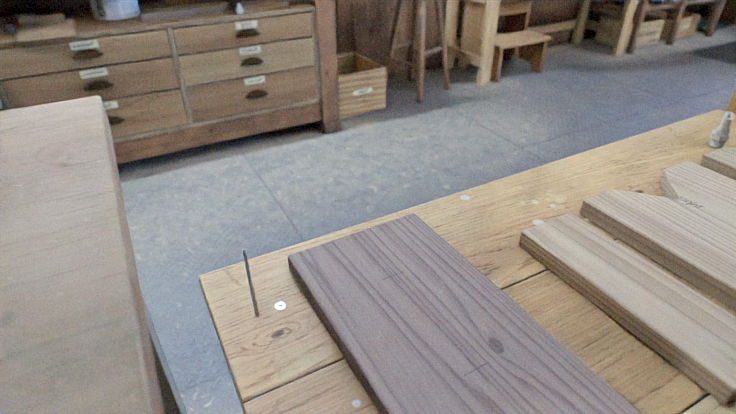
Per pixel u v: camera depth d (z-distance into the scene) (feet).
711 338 1.137
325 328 1.257
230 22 6.561
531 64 10.739
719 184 1.722
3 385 0.741
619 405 0.996
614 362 1.157
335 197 6.411
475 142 7.753
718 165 1.877
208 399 3.880
